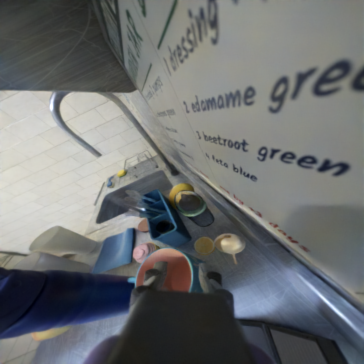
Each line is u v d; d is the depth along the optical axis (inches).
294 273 5.96
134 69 6.35
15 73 7.12
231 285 9.09
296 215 3.18
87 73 7.87
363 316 4.45
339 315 4.67
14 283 5.24
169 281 10.25
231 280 9.31
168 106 5.80
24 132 29.25
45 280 6.27
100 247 17.13
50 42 6.78
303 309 7.14
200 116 3.89
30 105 26.70
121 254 14.19
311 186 2.22
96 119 31.37
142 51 4.23
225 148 3.93
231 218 10.95
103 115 31.24
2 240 47.49
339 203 2.00
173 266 11.00
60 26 6.55
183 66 2.95
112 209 29.57
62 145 32.97
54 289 6.06
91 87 8.32
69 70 7.59
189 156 9.55
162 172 30.84
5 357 40.20
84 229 55.83
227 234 10.95
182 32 2.32
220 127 3.38
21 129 28.77
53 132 30.71
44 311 5.55
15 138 29.50
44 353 10.04
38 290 5.70
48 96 26.57
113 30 5.16
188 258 7.54
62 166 36.32
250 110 2.22
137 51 4.57
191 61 2.63
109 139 35.11
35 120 28.43
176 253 9.72
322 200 2.23
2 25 6.10
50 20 6.36
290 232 4.08
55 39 6.76
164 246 13.61
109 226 20.12
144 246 12.36
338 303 4.83
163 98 5.64
